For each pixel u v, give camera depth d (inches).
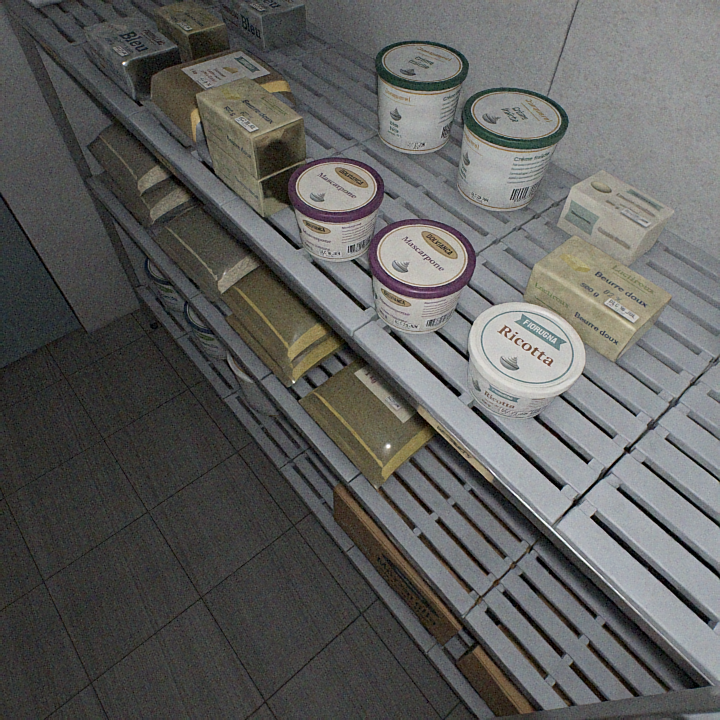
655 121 26.60
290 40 38.14
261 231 26.41
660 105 26.04
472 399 21.00
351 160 24.96
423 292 20.08
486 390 19.58
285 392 40.33
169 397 69.04
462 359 22.06
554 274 22.03
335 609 54.58
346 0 38.86
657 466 19.57
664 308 21.91
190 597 54.87
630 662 30.24
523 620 31.38
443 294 20.30
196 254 45.57
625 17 25.25
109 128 50.25
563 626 31.25
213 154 27.65
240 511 60.37
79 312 71.37
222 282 44.76
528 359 18.98
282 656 51.93
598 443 19.91
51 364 71.60
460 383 21.34
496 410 20.14
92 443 64.88
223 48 36.15
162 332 75.37
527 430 20.15
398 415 36.34
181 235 46.82
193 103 29.40
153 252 48.94
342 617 54.15
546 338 19.58
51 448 64.31
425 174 29.63
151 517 59.74
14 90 50.41
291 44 38.55
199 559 57.12
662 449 19.84
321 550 58.06
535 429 20.19
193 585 55.62
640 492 18.80
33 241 61.00
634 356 22.42
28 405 67.73
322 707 49.55
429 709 49.71
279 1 37.09
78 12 40.67
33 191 57.46
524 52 30.15
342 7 39.55
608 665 38.43
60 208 60.58
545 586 32.55
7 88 49.95
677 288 24.89
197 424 66.84
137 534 58.50
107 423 66.53
